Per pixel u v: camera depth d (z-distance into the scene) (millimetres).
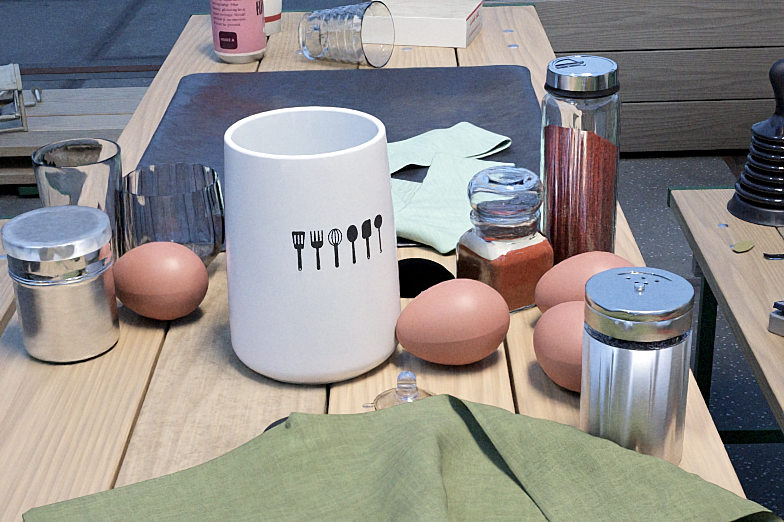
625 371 742
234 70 1610
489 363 904
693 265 1913
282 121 907
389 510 724
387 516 721
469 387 875
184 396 875
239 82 1521
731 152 3557
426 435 766
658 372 741
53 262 884
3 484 784
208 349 936
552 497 742
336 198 827
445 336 870
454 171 1223
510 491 758
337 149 918
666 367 742
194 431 833
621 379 745
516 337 939
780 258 1771
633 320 728
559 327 840
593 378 760
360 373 884
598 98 950
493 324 875
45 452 815
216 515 744
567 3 3328
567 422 830
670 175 3408
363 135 898
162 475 788
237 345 894
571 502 736
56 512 752
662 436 761
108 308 924
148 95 1522
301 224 829
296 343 861
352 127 903
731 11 3336
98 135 3358
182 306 956
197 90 1488
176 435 829
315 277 842
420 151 1298
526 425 781
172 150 1307
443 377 888
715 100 3440
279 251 838
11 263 898
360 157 829
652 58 3387
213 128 1393
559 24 3351
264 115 898
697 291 2767
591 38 3366
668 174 3415
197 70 1615
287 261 839
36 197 3394
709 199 1980
